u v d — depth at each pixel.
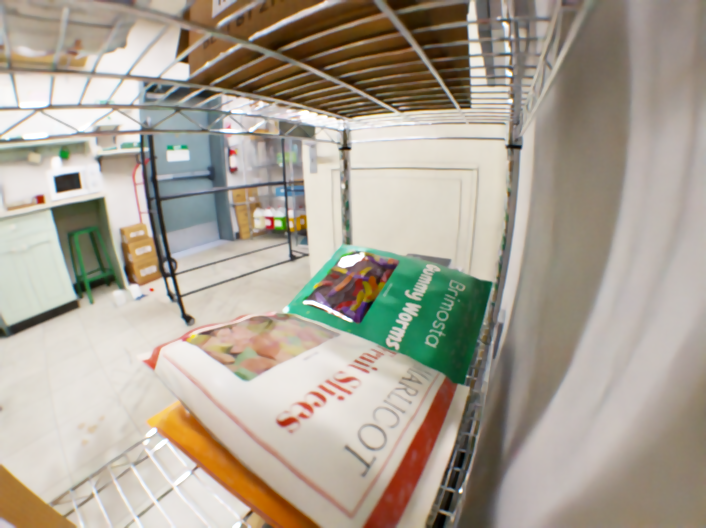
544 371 0.171
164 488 0.548
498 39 0.123
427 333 0.297
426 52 0.160
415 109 0.342
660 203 0.058
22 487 0.088
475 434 0.281
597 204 0.116
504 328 0.536
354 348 0.243
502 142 0.865
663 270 0.055
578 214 0.150
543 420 0.139
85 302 1.682
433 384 0.211
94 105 0.155
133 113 2.023
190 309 1.662
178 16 0.085
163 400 0.890
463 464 0.554
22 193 1.287
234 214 3.512
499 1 0.324
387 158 1.111
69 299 1.471
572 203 0.165
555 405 0.128
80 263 1.571
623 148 0.083
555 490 0.085
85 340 1.198
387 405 0.168
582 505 0.060
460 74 0.216
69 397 0.777
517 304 0.406
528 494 0.113
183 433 0.188
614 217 0.095
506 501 0.144
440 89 0.245
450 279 0.353
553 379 0.146
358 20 0.116
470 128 0.905
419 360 0.279
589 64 0.110
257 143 3.601
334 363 0.209
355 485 0.109
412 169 1.074
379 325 0.313
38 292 1.248
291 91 0.247
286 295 1.885
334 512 0.099
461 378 0.276
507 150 0.373
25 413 0.622
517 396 0.240
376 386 0.188
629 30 0.060
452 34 0.174
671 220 0.052
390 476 0.120
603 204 0.108
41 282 1.270
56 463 0.495
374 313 0.327
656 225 0.061
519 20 0.097
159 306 1.687
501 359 0.462
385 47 0.155
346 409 0.157
